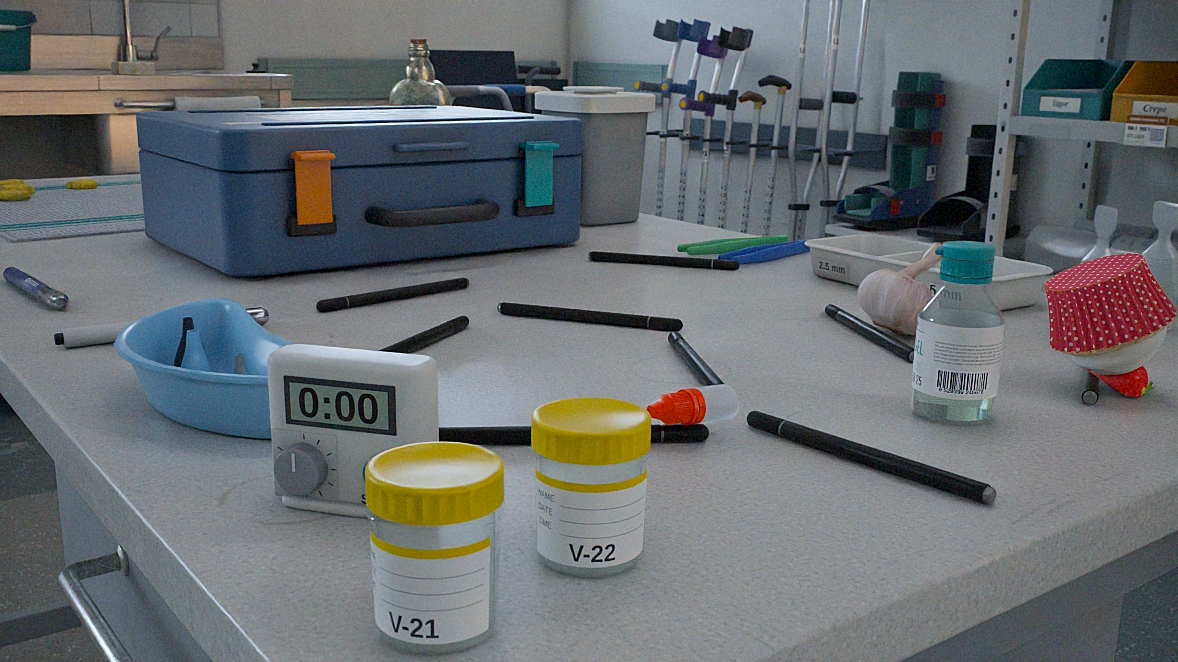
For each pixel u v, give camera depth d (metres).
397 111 1.161
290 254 0.941
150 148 1.049
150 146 1.049
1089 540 0.491
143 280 0.927
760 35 3.664
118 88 2.974
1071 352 0.650
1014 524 0.476
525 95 4.134
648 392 0.650
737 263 1.009
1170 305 0.642
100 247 1.071
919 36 3.180
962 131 3.111
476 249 1.049
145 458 0.533
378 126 0.966
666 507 0.487
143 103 2.978
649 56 4.116
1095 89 2.569
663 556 0.440
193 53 3.631
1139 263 0.635
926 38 3.163
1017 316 0.855
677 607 0.400
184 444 0.553
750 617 0.394
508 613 0.394
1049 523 0.478
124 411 0.600
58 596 2.073
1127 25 2.708
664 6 4.014
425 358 0.466
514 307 0.825
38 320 0.790
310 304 0.853
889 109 3.296
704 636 0.381
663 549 0.446
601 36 4.323
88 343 0.723
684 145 3.776
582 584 0.416
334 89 3.940
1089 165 2.783
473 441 0.555
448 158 1.011
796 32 3.540
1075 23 2.811
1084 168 2.794
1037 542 0.465
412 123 0.994
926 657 0.503
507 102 3.722
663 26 3.827
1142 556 0.612
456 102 3.990
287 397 0.469
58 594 2.080
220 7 3.665
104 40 3.466
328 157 0.918
